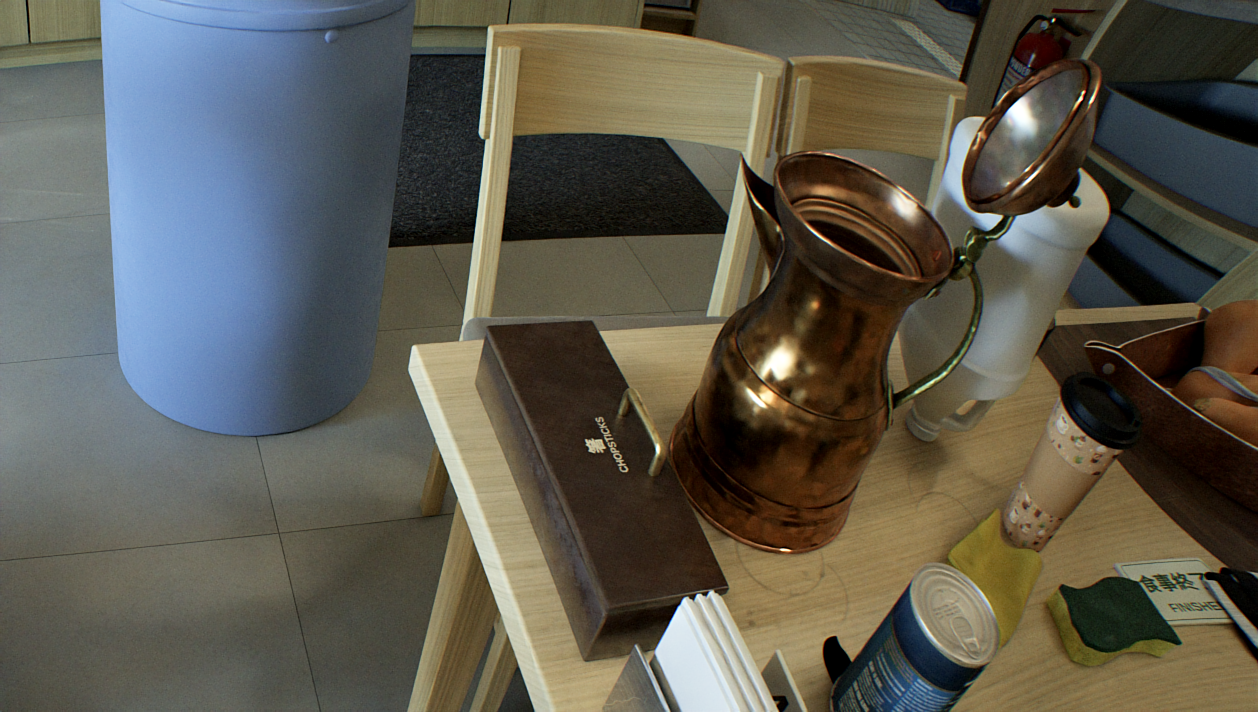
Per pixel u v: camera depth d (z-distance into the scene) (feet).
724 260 4.587
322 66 4.557
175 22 4.465
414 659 5.060
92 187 7.832
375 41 4.611
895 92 4.271
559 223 7.606
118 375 6.413
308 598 5.309
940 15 12.885
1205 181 5.692
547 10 9.250
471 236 7.456
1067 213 1.948
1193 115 6.451
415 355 2.974
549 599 2.389
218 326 5.549
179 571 5.418
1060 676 2.133
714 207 7.905
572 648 2.294
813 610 2.344
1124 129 6.152
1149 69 6.279
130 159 5.174
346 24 4.424
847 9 12.069
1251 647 2.172
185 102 4.721
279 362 5.709
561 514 2.351
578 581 2.276
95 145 8.260
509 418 2.636
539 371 2.624
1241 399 2.631
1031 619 2.272
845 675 2.095
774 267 2.270
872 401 2.213
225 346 5.632
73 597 5.295
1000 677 2.152
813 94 4.165
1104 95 6.407
